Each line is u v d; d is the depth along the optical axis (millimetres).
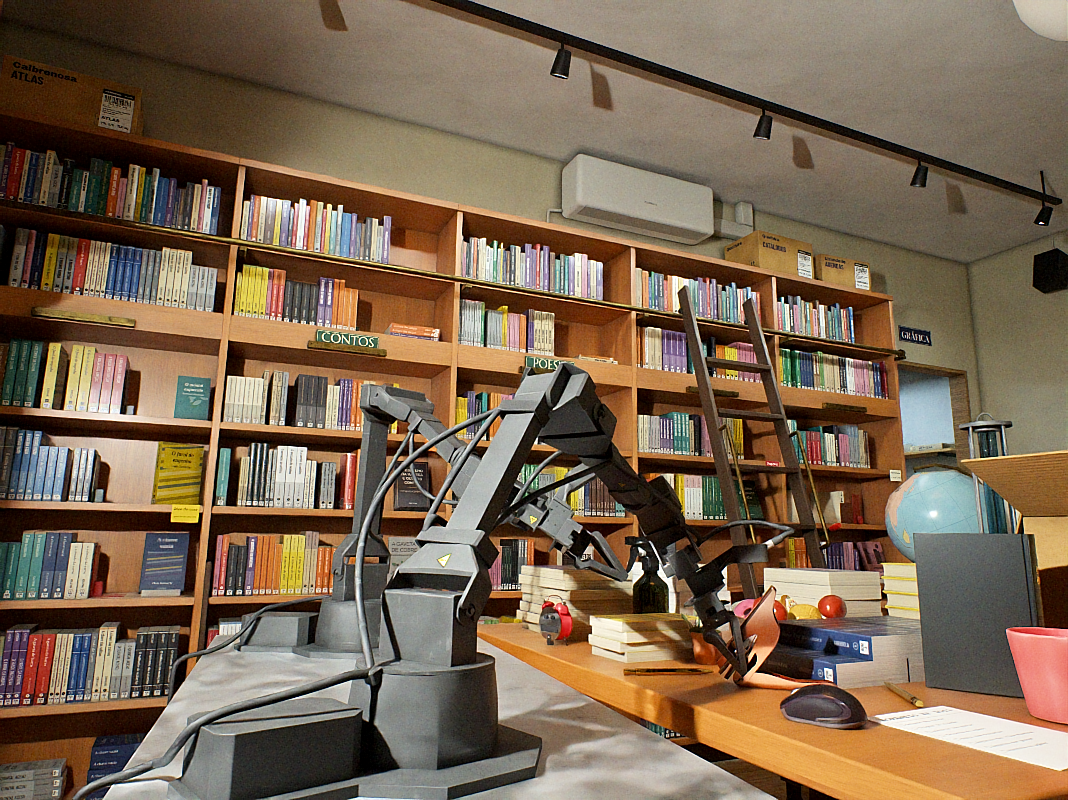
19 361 2425
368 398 1249
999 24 2759
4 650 2278
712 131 3510
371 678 593
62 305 2476
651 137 3570
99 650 2383
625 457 3373
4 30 2811
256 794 508
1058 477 1010
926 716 849
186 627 2721
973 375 4952
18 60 2545
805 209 4321
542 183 3738
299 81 3169
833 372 4031
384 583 1277
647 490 990
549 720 776
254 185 2965
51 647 2330
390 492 3129
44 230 2631
